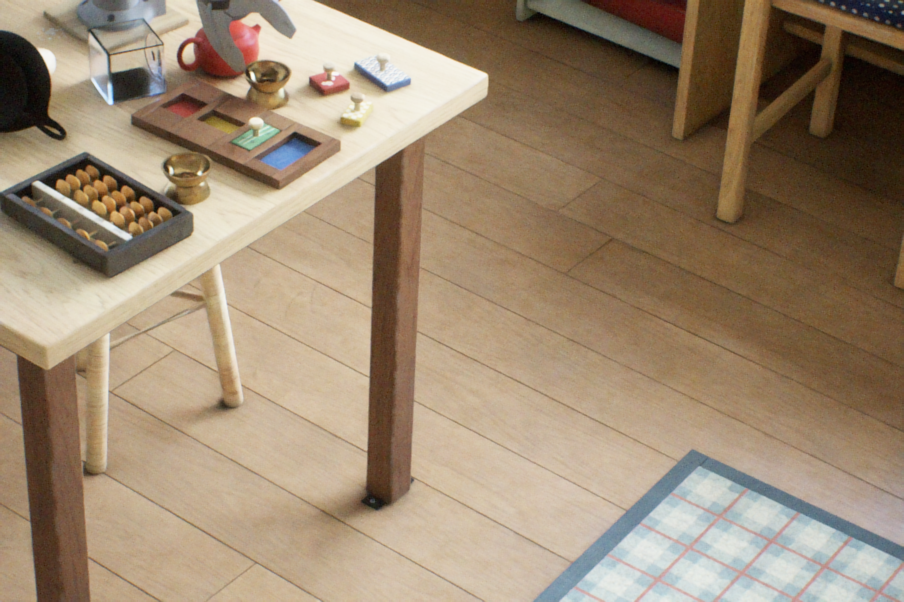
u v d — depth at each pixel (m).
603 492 3.589
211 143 2.933
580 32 4.801
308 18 3.247
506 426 3.713
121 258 2.704
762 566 3.456
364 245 4.119
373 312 3.356
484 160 4.372
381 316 3.349
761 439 3.715
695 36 4.329
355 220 4.184
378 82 3.094
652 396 3.795
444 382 3.801
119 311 2.677
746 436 3.720
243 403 3.732
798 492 3.610
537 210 4.239
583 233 4.183
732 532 3.517
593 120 4.512
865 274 4.115
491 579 3.414
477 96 3.138
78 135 2.964
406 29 4.779
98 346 3.457
